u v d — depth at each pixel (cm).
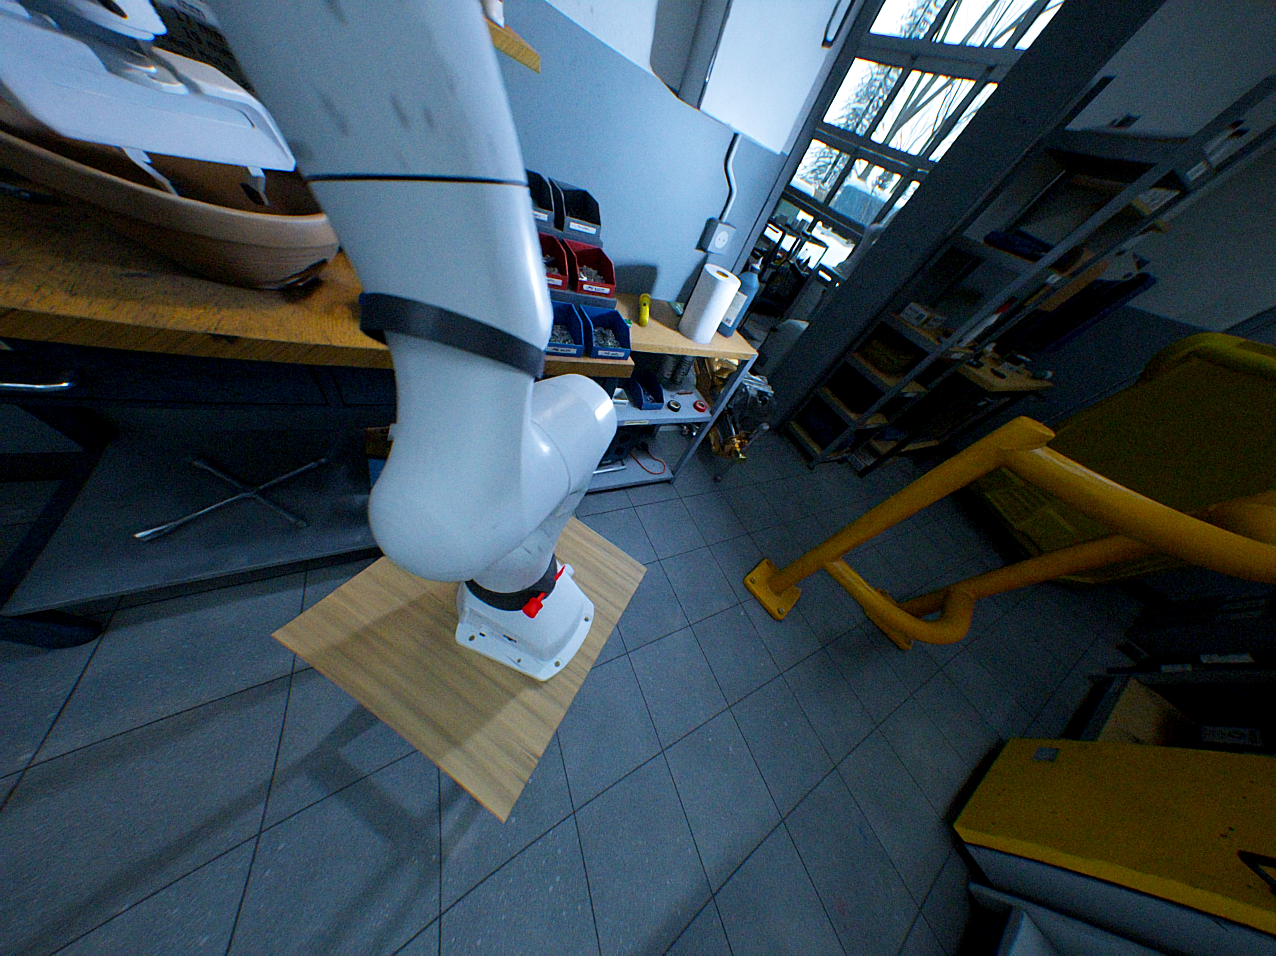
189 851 76.6
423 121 15.5
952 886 116.2
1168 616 241.3
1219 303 242.7
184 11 63.6
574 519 69.3
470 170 16.9
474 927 79.8
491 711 46.1
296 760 85.6
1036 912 104.6
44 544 84.3
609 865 90.9
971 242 166.3
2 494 102.9
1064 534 227.8
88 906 72.5
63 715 83.1
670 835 98.1
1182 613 239.3
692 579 153.0
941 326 242.5
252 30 14.3
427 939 77.5
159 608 95.4
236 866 76.7
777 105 91.0
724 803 106.5
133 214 43.7
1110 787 114.4
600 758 102.8
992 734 155.8
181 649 91.8
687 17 82.2
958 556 236.5
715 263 130.9
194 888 74.8
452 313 19.0
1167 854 94.9
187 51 65.6
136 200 42.9
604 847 92.4
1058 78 143.8
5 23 41.6
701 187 108.4
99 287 47.6
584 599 58.7
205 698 87.9
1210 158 190.2
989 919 110.4
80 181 41.9
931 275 192.3
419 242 17.3
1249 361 189.6
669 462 187.7
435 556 22.2
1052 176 172.6
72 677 86.2
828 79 101.6
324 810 82.6
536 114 82.6
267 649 95.4
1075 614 235.8
